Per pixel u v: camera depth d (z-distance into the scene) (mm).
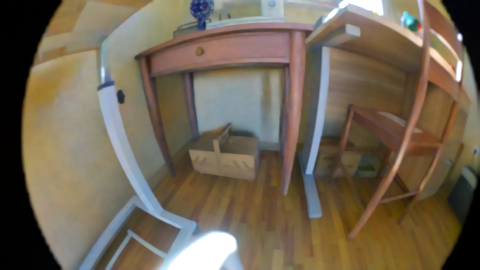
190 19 736
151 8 438
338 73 605
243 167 707
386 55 363
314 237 438
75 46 109
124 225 404
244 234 481
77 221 156
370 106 629
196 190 701
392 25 141
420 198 342
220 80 918
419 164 381
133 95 518
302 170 791
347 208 532
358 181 683
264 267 350
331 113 707
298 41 370
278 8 433
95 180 305
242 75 880
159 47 419
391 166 260
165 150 703
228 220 543
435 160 195
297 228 490
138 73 521
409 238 230
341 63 578
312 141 659
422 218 261
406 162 501
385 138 312
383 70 515
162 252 343
